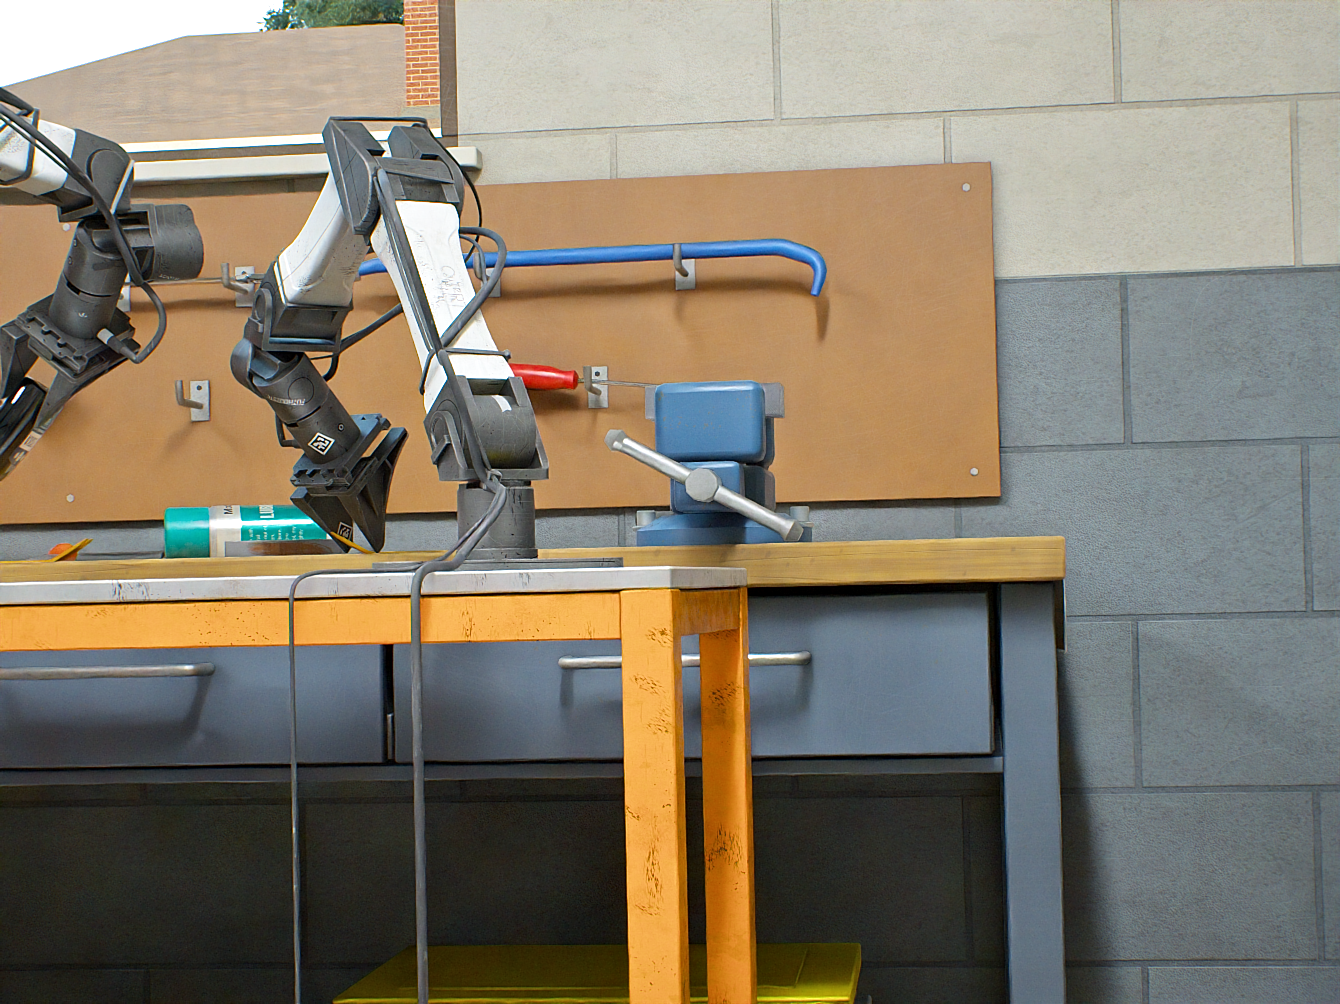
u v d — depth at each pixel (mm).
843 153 2890
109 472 2983
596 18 2934
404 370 2938
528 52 2944
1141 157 2843
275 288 2256
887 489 2856
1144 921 2815
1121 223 2844
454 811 2927
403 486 2933
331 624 1760
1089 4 2857
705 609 1873
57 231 3001
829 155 2892
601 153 2928
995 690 2797
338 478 2309
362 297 2947
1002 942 2836
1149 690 2823
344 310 2262
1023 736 2184
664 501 2891
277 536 2747
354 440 2334
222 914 2961
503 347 2922
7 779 2314
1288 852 2796
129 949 2975
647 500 2893
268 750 2265
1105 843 2824
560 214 2918
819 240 2876
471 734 2241
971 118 2871
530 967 2571
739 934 2042
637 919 1712
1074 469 2842
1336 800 2791
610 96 2929
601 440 2903
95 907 2982
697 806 2888
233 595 1772
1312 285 2813
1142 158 2843
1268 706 2805
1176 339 2831
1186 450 2826
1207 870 2808
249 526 2741
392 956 2931
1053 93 2859
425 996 1696
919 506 2865
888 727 2190
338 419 2319
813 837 2869
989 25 2872
